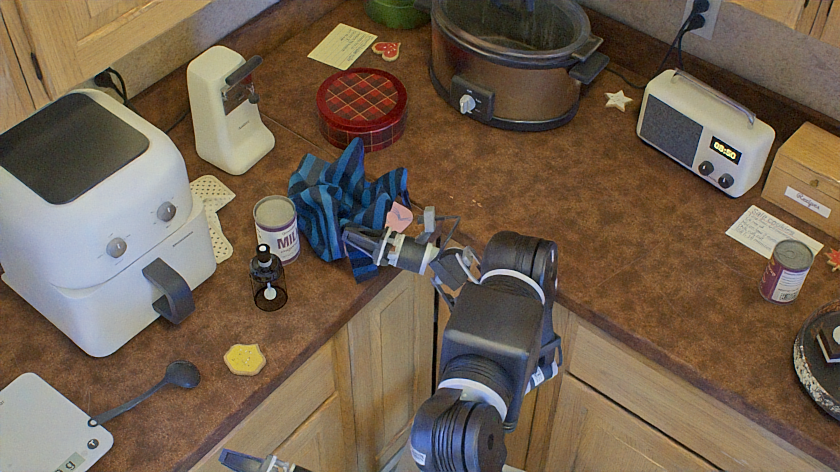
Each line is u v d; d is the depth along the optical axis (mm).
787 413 1649
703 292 1817
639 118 2037
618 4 2172
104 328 1639
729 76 2071
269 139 2040
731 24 2018
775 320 1776
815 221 1917
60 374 1690
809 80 1977
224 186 1985
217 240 1882
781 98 2023
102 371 1694
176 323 1677
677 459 1910
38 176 1535
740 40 2026
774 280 1767
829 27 1518
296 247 1844
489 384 1324
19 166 1549
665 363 1743
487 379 1327
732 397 1680
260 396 1685
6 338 1738
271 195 1972
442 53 2074
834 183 1838
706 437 1811
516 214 1942
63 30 1386
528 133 2097
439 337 2284
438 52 2092
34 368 1697
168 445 1601
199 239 1722
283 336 1745
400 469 2066
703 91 1951
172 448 1598
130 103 1902
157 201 1587
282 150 2057
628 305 1796
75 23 1408
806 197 1900
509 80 1995
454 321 1358
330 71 2227
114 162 1557
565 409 2066
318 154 2050
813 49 1932
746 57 2040
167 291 1619
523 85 1997
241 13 2159
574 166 2032
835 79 1939
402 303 2062
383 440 2359
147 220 1591
